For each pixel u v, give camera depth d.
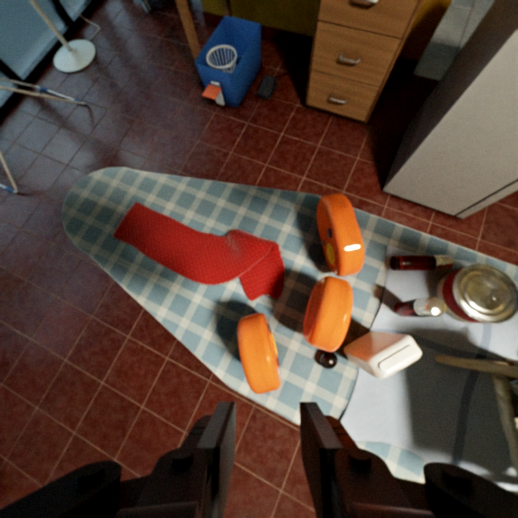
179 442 1.113
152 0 1.967
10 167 1.618
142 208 0.446
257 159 1.487
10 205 1.537
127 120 1.650
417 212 1.319
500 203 1.298
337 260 0.328
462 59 0.937
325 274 0.392
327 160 1.448
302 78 1.630
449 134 0.900
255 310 0.385
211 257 0.409
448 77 1.023
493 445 0.315
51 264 1.404
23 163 1.619
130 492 0.052
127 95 1.711
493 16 0.802
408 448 0.321
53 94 1.771
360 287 0.382
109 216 0.451
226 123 1.578
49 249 1.431
